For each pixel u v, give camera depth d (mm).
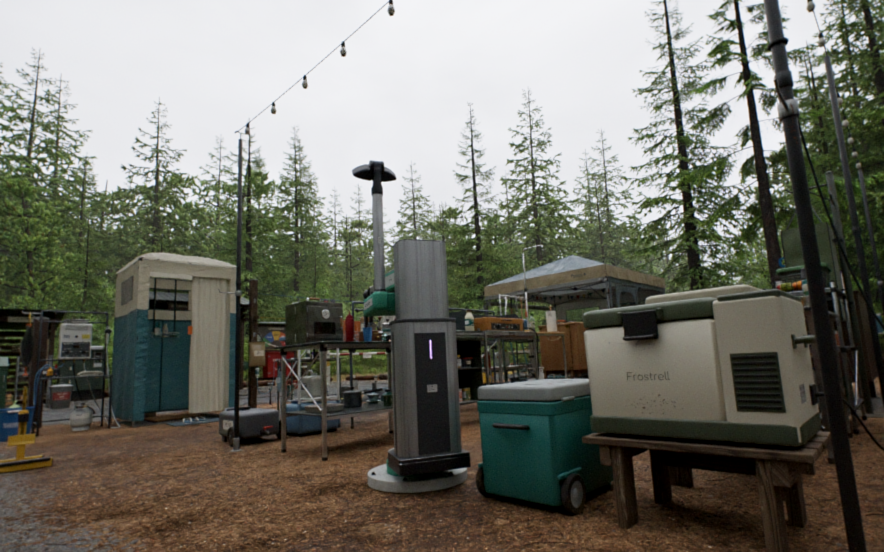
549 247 34651
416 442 2021
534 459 1733
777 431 1255
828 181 3840
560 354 5544
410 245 2168
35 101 28436
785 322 1276
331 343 2978
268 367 13488
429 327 2117
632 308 1556
